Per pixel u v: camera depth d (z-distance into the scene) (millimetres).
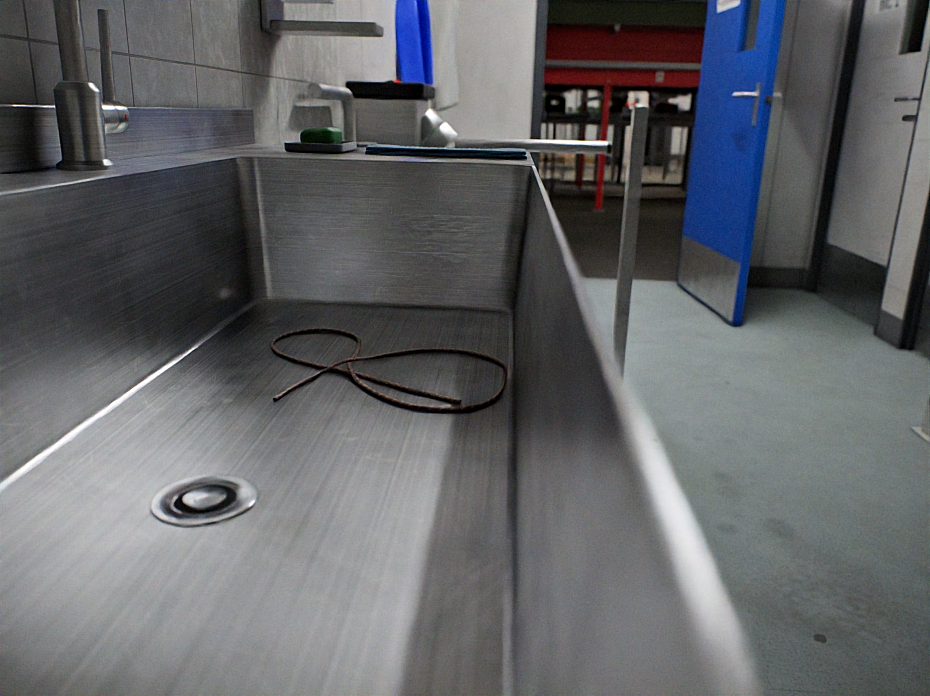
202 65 1137
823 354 3211
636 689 130
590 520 198
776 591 1586
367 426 649
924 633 1468
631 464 155
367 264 1044
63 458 576
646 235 6318
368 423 655
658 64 7330
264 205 1035
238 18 1275
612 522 168
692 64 7311
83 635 386
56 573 436
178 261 824
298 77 1644
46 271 593
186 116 1064
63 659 369
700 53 7343
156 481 545
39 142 735
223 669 365
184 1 1066
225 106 1234
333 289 1055
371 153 1123
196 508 507
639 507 143
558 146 2250
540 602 295
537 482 369
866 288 3747
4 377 541
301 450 600
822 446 2301
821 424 2468
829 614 1517
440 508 518
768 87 3285
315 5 1758
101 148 750
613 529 166
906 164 3313
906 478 2108
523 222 1003
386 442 619
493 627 400
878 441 2348
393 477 560
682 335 3438
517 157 1110
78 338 633
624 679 139
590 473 207
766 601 1553
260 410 677
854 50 3959
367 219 1031
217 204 936
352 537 480
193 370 775
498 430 648
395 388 740
